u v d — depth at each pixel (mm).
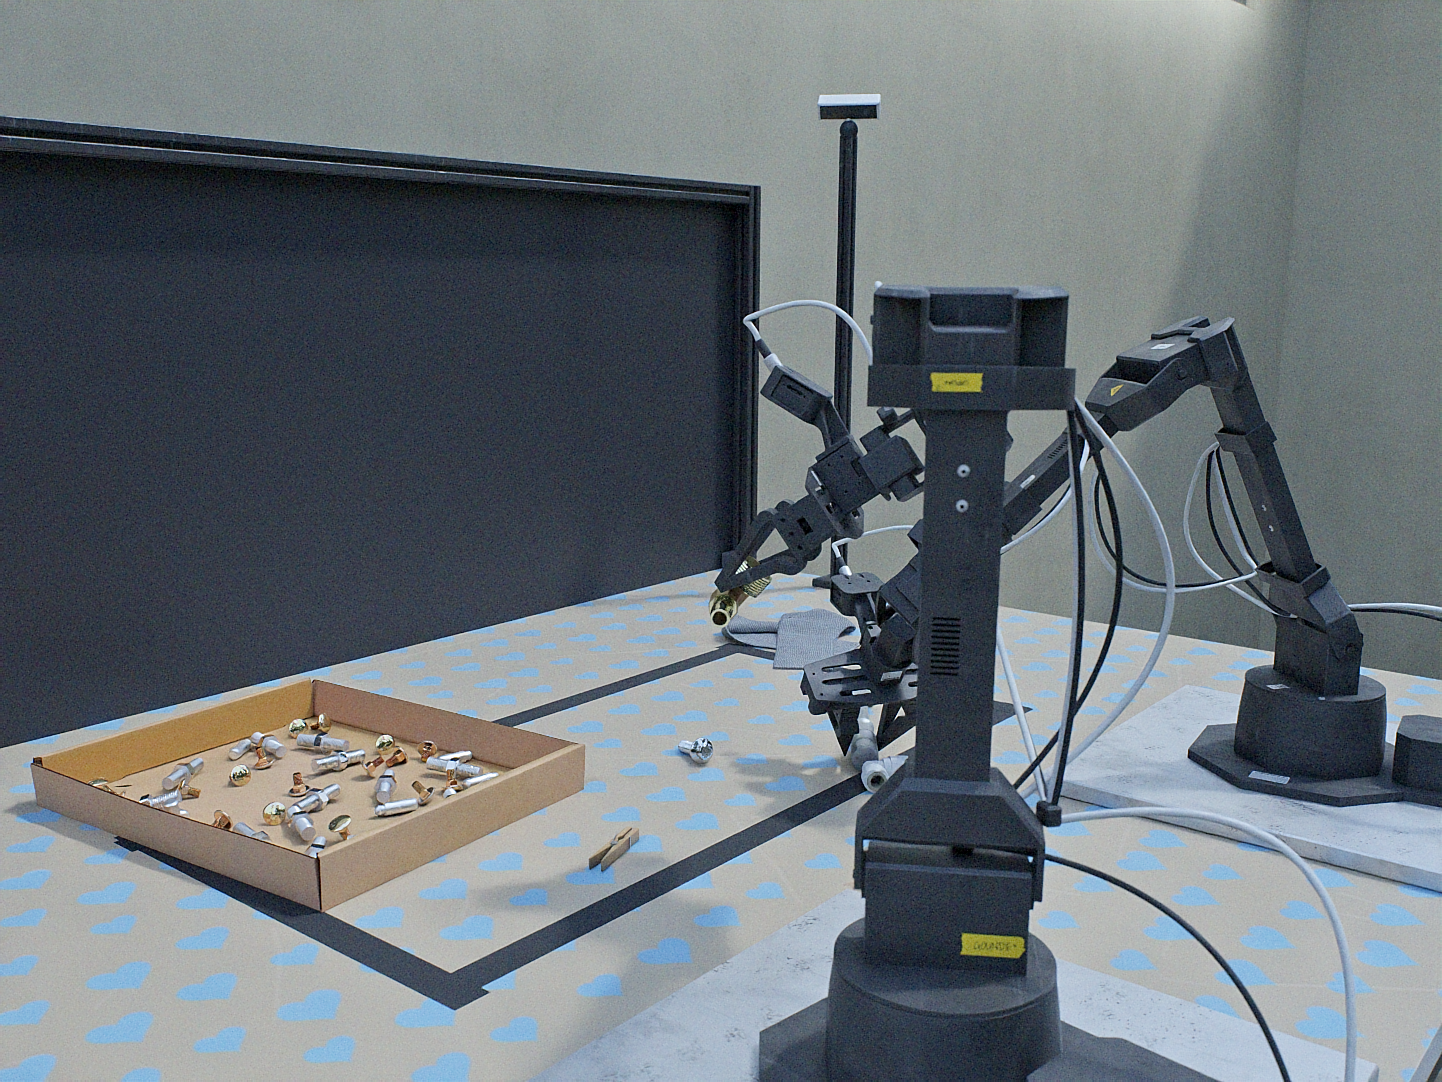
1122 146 3556
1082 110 3357
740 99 2364
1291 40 4428
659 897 1063
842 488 1048
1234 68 4082
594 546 2027
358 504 1690
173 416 1487
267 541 1596
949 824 734
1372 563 4641
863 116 2009
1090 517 1233
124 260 1424
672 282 2091
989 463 690
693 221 2112
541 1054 847
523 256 1850
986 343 676
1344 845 1127
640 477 2088
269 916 1026
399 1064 835
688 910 1041
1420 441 4495
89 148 1352
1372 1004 913
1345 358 4605
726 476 2252
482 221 1788
